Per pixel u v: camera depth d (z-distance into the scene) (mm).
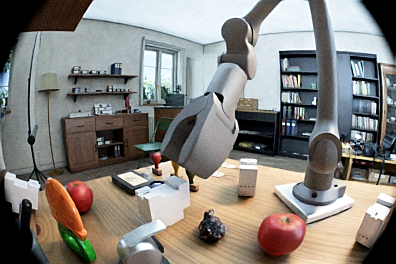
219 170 544
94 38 2603
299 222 186
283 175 486
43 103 2115
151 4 2360
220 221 267
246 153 3722
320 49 270
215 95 305
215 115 288
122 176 429
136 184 391
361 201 274
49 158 2271
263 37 3632
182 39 4170
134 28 3172
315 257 171
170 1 2322
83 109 2705
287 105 3510
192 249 220
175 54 4207
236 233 255
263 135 3594
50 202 160
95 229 235
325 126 279
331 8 1798
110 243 211
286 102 3275
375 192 289
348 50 2444
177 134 320
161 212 259
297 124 3413
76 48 2391
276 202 342
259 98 3939
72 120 2222
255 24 337
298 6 2083
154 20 3010
